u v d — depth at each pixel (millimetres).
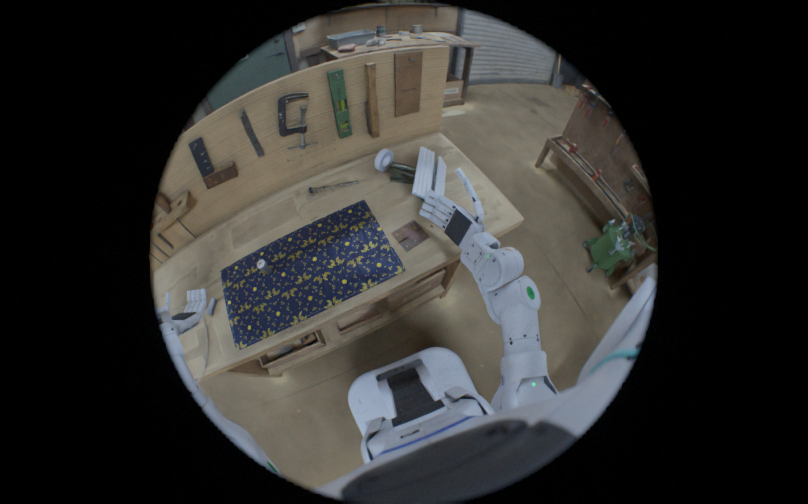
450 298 1450
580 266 1553
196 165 458
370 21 1603
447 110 2428
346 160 775
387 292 579
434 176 676
